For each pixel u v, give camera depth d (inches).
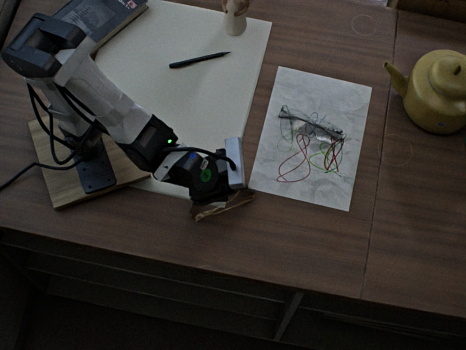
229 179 49.85
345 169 59.02
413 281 55.62
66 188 57.36
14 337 84.62
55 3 64.73
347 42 63.51
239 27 62.48
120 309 86.62
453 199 58.17
